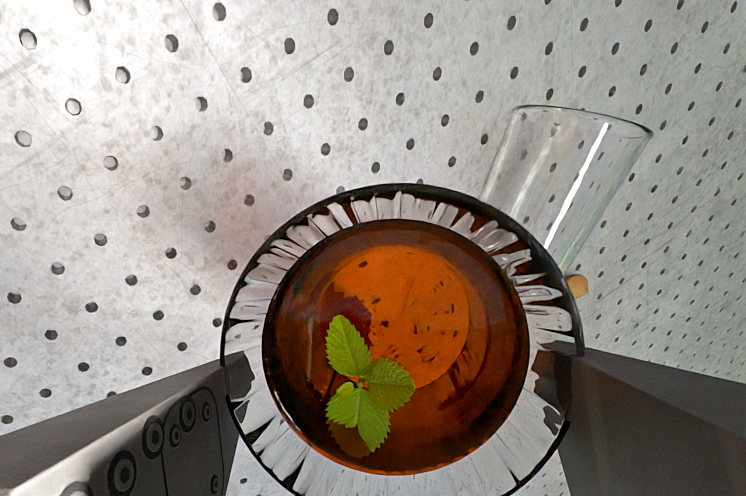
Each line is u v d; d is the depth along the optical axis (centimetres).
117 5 18.0
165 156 21.3
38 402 24.8
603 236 36.9
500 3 24.1
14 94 18.1
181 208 22.8
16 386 23.9
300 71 21.8
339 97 23.2
